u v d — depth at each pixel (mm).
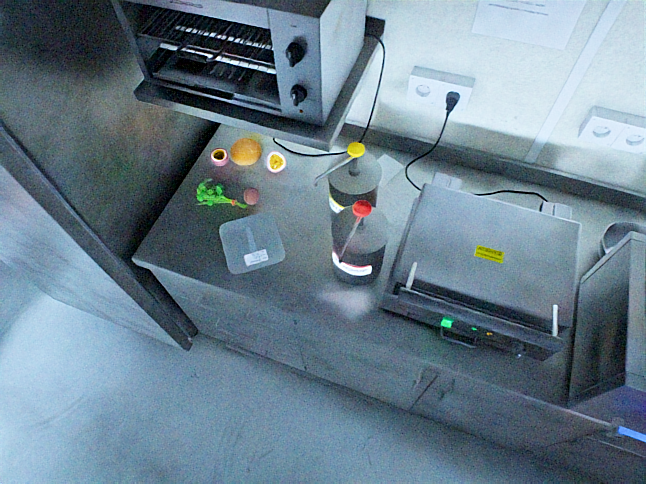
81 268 1284
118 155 1128
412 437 1774
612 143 1097
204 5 782
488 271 979
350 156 1075
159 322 1585
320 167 1385
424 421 1803
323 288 1172
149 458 1757
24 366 1957
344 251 940
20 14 774
